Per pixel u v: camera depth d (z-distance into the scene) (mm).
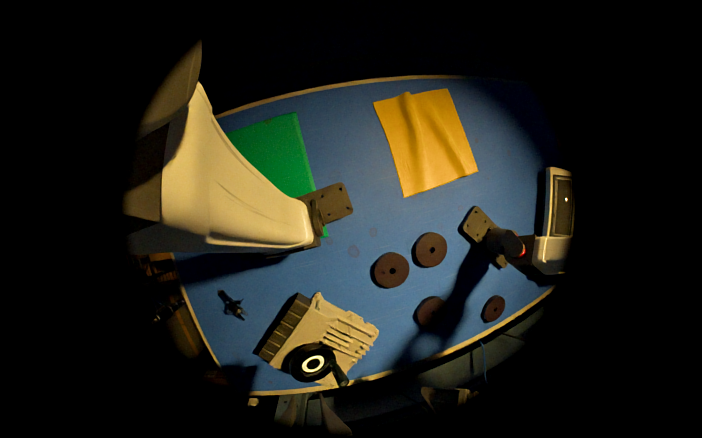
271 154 360
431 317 390
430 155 390
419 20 1297
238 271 366
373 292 390
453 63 1333
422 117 385
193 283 357
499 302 407
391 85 379
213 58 1168
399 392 371
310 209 254
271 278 372
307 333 339
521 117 412
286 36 1214
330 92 369
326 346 336
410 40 1296
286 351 337
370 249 386
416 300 399
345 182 378
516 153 412
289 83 1235
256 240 104
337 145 374
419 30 1300
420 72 1311
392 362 401
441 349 411
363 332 382
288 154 363
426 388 236
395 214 388
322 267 380
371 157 381
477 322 418
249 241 101
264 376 376
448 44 1325
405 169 387
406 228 391
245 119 357
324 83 1256
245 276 367
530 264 247
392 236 389
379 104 378
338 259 382
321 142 372
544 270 239
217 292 363
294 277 376
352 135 376
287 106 363
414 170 384
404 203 389
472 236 389
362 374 396
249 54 1196
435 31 1312
